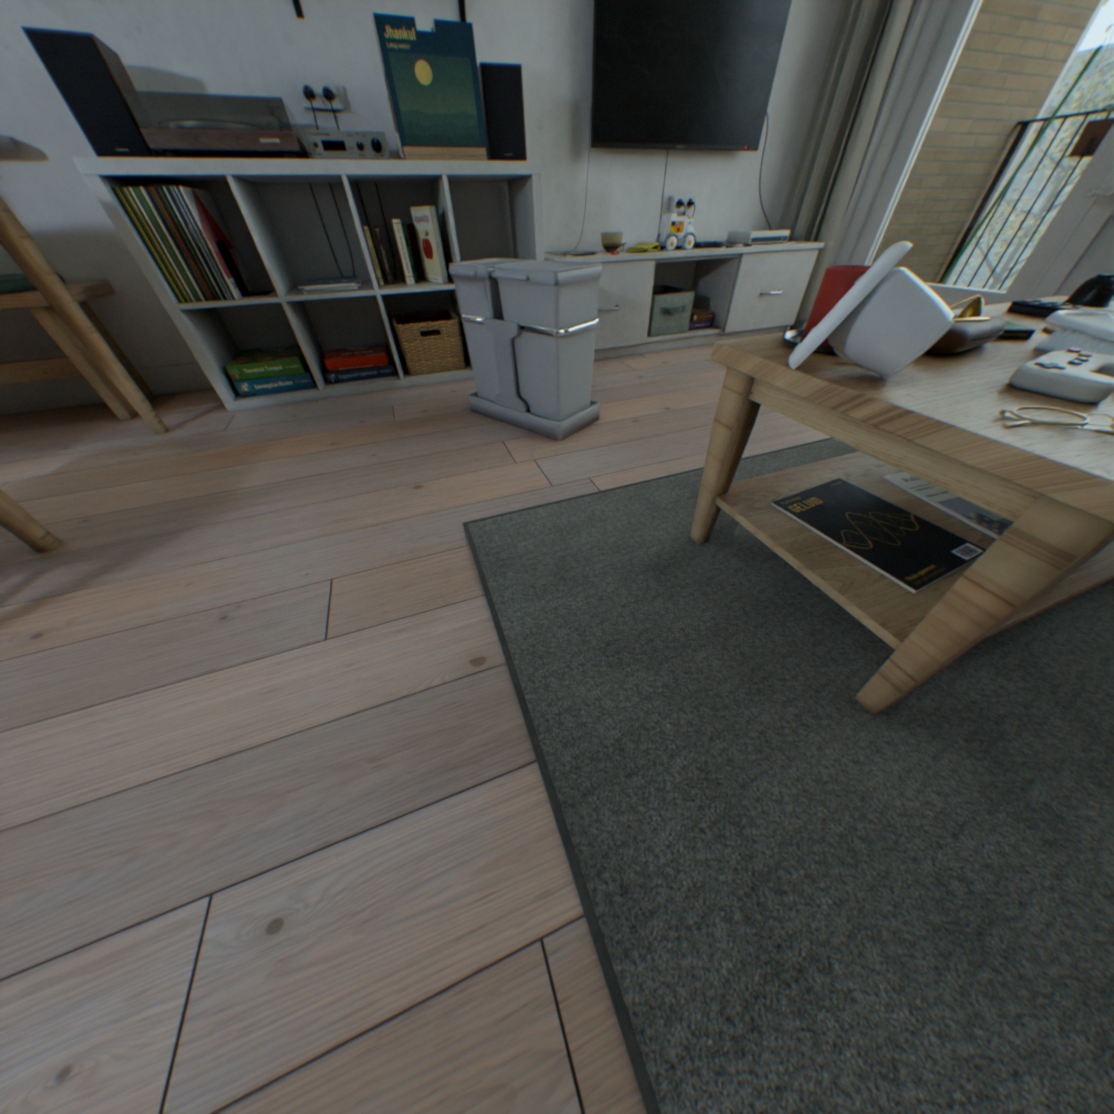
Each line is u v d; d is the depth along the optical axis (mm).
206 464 1283
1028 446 353
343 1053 368
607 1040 370
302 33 1354
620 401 1629
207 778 554
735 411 684
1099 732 568
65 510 1091
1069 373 429
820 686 633
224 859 483
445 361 1847
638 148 1820
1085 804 501
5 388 1625
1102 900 432
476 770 554
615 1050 366
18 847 497
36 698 654
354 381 1793
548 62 1603
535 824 503
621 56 1610
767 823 493
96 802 534
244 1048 371
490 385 1467
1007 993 383
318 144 1316
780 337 672
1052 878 447
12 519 887
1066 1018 370
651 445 1314
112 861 484
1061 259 1522
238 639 738
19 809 529
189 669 691
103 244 1488
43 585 863
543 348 1209
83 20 1203
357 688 655
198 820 515
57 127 1300
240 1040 375
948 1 1624
